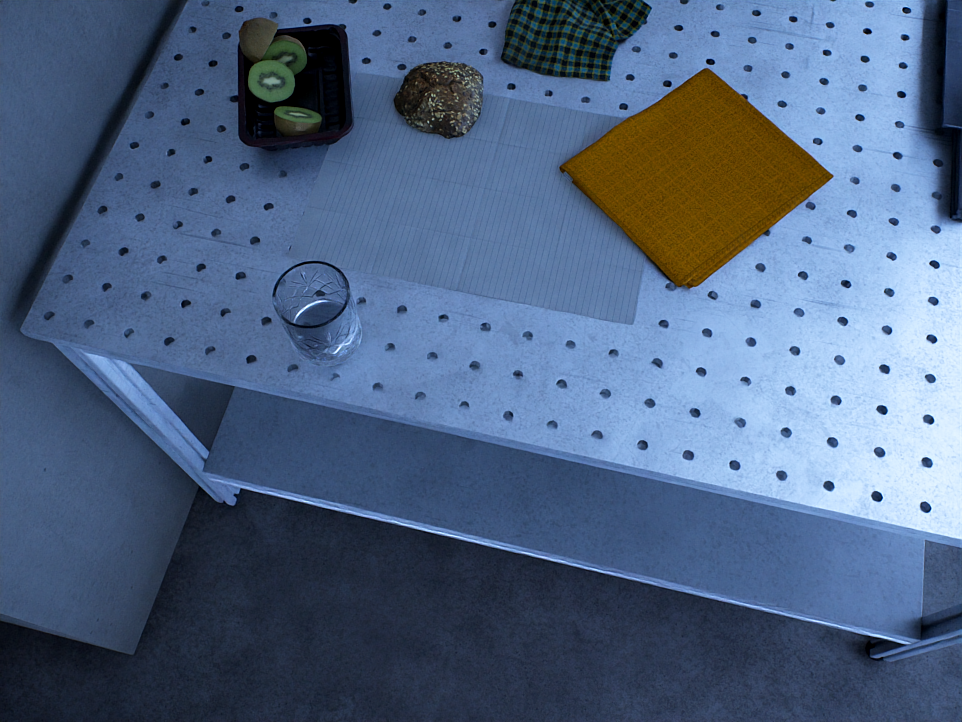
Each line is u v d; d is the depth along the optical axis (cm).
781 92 115.9
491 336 101.7
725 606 163.7
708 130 111.6
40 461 119.5
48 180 108.4
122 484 143.4
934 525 92.1
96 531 138.4
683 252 104.4
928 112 114.3
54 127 107.4
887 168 110.8
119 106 119.9
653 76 117.3
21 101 100.7
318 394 98.9
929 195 109.0
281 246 107.0
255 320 102.9
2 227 102.1
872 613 140.4
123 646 156.5
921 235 106.7
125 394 120.2
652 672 159.1
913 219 107.6
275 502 172.8
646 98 115.8
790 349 101.5
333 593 165.5
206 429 172.0
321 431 154.1
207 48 120.1
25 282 108.3
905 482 94.0
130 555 151.6
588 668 159.5
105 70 115.1
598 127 113.9
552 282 104.5
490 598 164.8
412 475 150.6
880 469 94.7
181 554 168.8
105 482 137.9
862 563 143.7
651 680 158.5
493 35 120.5
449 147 112.8
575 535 146.1
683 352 100.6
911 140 112.5
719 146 110.7
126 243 107.4
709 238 105.0
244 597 165.3
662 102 113.4
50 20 102.6
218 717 156.7
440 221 108.2
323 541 169.5
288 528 170.6
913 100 115.2
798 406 97.7
